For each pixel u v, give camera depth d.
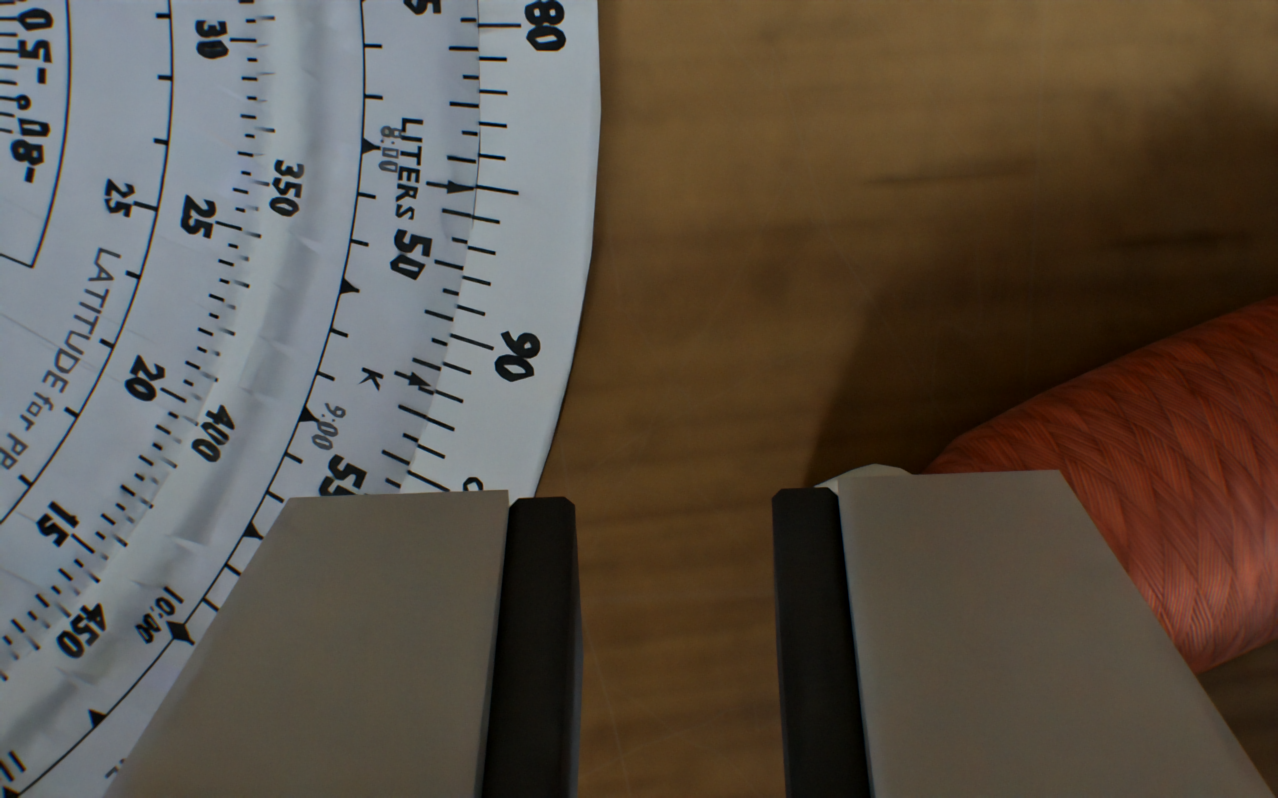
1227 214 0.270
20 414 0.217
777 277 0.250
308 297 0.227
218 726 0.089
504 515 0.102
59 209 0.219
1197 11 0.270
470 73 0.234
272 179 0.227
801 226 0.251
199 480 0.224
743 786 0.247
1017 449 0.240
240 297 0.226
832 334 0.252
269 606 0.096
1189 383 0.245
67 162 0.219
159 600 0.221
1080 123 0.264
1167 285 0.267
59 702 0.218
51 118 0.219
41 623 0.218
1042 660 0.091
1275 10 0.273
